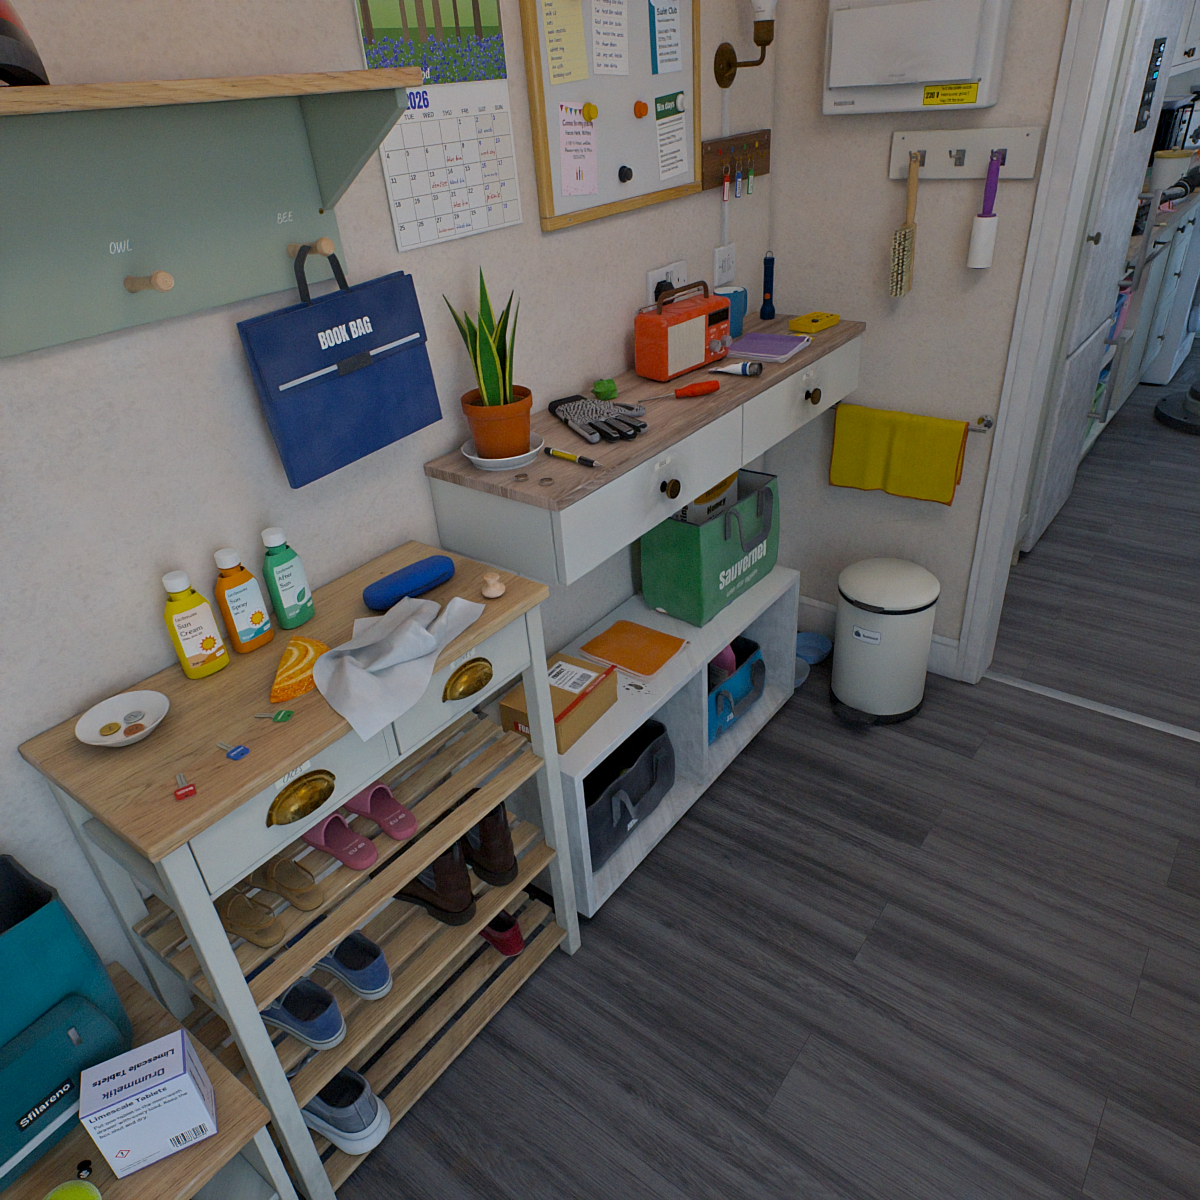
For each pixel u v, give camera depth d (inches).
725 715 88.30
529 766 60.36
